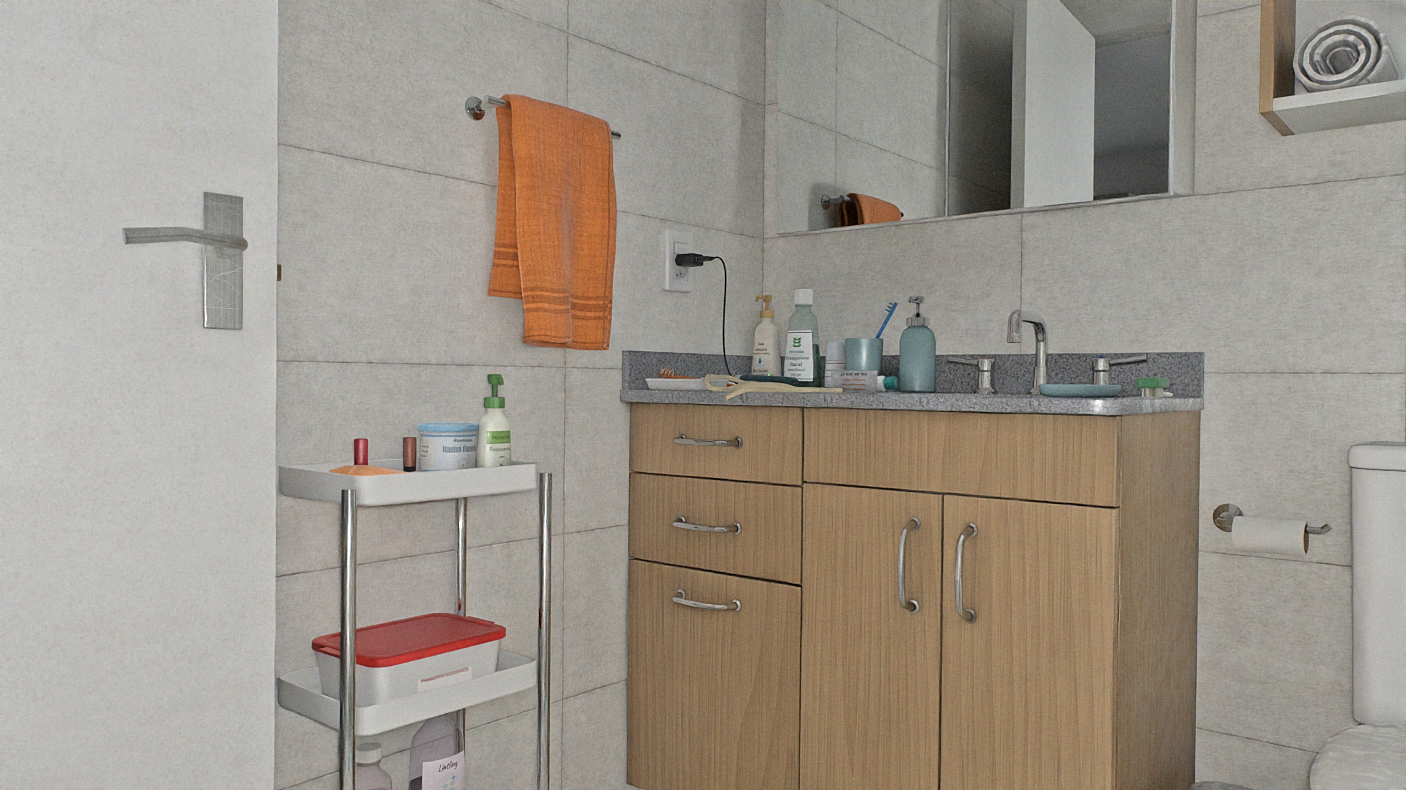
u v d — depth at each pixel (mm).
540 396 1775
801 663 1688
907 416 1564
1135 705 1444
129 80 1056
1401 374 1527
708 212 2128
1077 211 1835
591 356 1870
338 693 1367
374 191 1516
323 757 1465
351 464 1478
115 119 1047
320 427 1454
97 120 1035
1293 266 1617
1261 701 1648
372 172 1513
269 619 1171
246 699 1154
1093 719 1384
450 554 1632
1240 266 1666
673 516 1867
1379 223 1544
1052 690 1420
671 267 2019
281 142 1403
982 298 1950
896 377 1912
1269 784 1640
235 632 1144
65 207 1016
